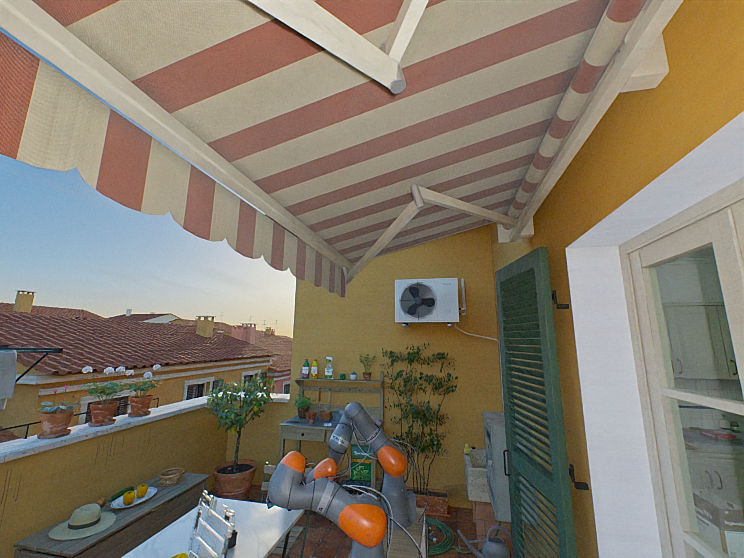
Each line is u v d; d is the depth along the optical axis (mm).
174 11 622
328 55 783
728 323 965
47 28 571
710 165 834
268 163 1115
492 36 839
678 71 805
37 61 598
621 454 1380
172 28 649
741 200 909
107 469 2729
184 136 870
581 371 1470
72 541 2107
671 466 1234
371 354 4033
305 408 3864
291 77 817
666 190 973
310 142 1063
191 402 3831
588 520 1424
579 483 1423
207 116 871
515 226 2065
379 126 1067
